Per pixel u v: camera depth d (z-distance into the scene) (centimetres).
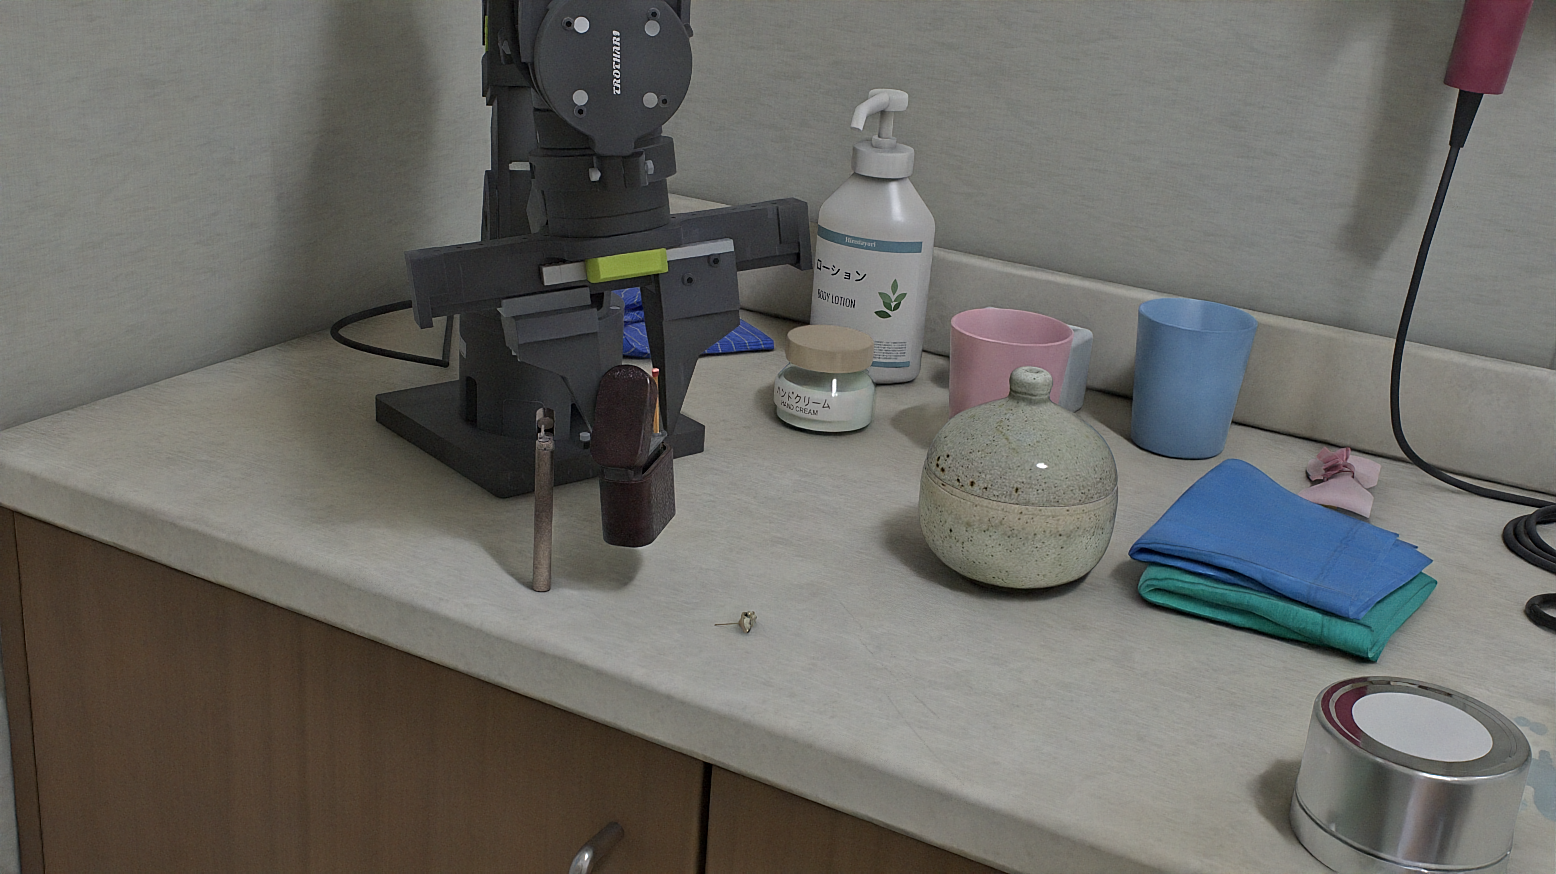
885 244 111.9
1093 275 117.2
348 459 96.8
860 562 88.9
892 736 72.7
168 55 102.2
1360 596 84.3
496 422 97.5
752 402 110.6
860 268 112.8
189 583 91.2
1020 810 68.7
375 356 113.6
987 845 69.7
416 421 98.8
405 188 123.3
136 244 103.3
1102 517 84.8
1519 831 69.6
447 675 83.8
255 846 94.7
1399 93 104.6
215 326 110.4
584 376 79.5
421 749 86.2
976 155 118.9
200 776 95.3
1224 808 69.5
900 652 79.9
